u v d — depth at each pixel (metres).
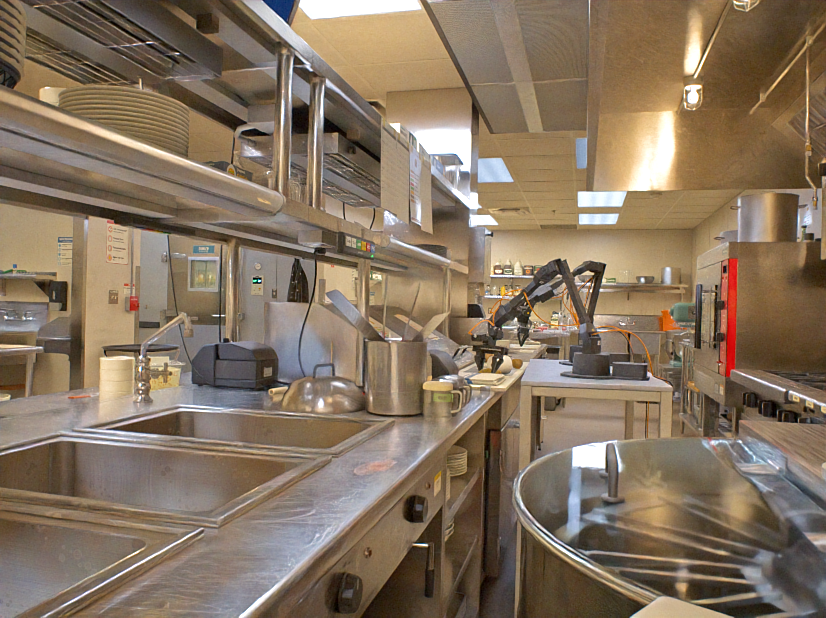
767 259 3.349
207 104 2.228
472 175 4.226
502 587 2.844
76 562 0.781
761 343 3.355
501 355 2.570
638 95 4.190
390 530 1.150
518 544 2.192
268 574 0.678
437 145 4.205
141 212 1.743
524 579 0.564
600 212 9.281
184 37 1.433
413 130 4.244
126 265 5.668
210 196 1.459
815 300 3.293
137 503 1.237
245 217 1.778
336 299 1.687
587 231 11.274
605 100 4.311
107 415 1.592
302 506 0.913
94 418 1.546
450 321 3.813
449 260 3.427
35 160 1.220
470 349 3.592
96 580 0.620
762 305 3.354
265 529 0.815
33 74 4.071
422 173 2.931
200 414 1.669
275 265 7.914
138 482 1.237
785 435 0.780
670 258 10.940
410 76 4.005
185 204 1.741
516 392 3.094
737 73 3.744
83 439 1.290
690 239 10.863
